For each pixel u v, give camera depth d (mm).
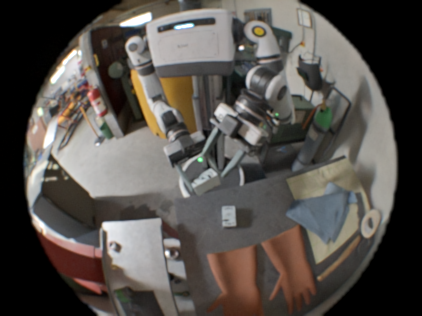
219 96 718
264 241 399
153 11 2648
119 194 1453
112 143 1977
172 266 630
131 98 1930
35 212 401
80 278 174
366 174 611
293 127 1105
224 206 496
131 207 1361
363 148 622
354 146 726
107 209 1341
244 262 369
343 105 734
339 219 387
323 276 257
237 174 1222
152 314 232
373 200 507
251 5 1072
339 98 751
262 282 328
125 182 1544
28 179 1768
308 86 868
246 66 1257
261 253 389
